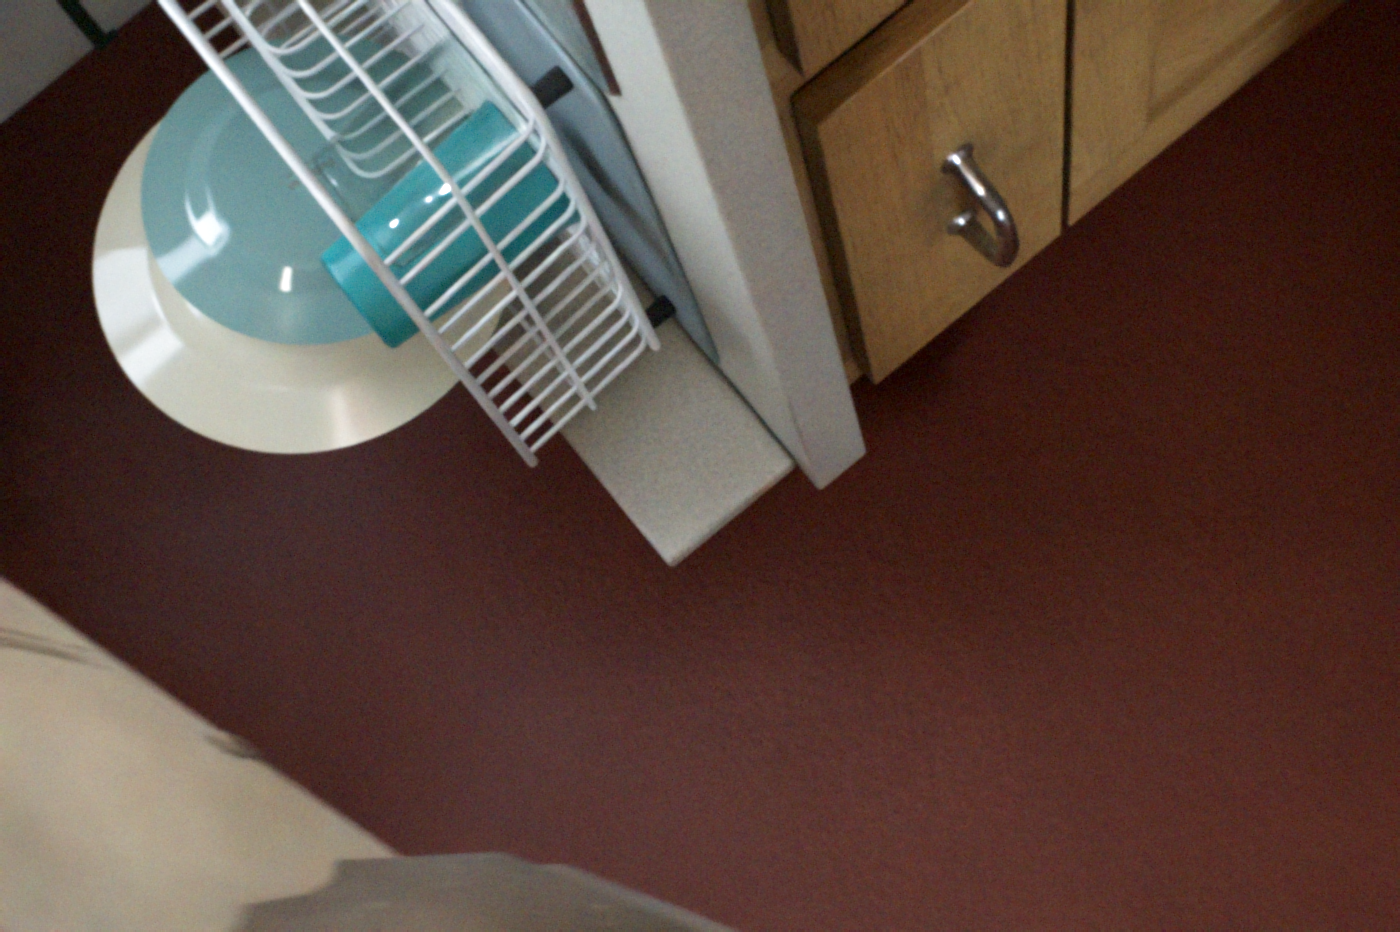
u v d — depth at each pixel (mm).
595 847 1668
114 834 90
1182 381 1688
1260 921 1601
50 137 1840
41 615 105
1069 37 1278
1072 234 1721
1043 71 1278
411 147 1462
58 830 90
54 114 1844
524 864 93
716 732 1675
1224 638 1645
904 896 1635
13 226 1827
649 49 925
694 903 1651
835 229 1274
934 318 1510
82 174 1829
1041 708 1651
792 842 1652
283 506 1751
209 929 88
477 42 1152
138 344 1505
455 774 1692
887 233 1320
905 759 1655
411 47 1536
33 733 94
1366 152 1707
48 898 88
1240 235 1706
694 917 97
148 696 102
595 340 1580
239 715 1721
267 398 1489
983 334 1713
